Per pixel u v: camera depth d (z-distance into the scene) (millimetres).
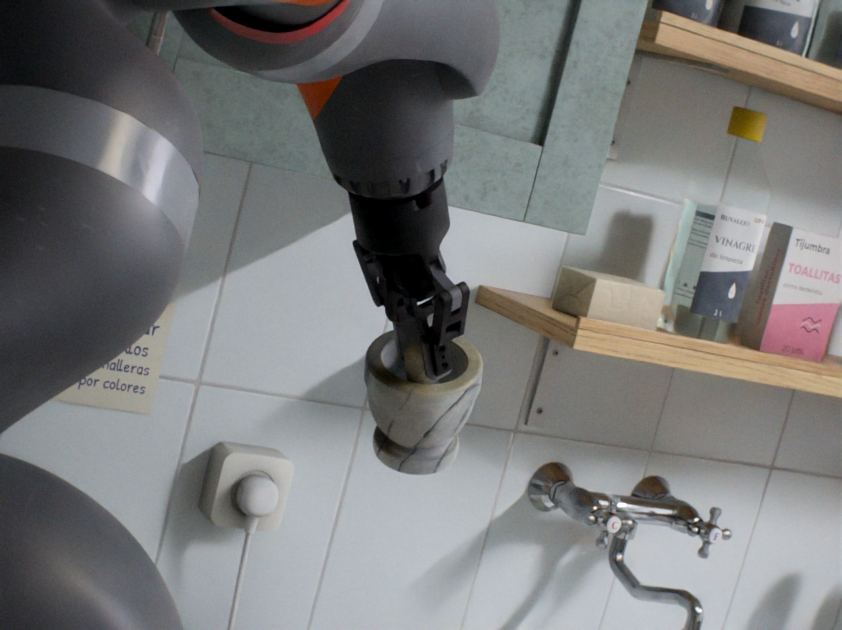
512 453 2026
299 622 1948
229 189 1787
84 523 687
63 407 1758
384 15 1108
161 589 709
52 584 653
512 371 1999
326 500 1926
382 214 1330
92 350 773
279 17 975
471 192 1537
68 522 680
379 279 1411
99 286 748
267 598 1921
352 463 1931
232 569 1892
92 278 744
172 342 1797
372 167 1293
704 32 1758
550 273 1992
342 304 1878
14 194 732
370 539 1965
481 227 1936
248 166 1791
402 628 2014
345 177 1312
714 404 2150
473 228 1931
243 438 1861
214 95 1405
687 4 1825
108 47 787
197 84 1396
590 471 2085
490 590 2059
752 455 2199
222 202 1787
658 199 2038
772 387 2188
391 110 1259
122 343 790
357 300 1886
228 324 1822
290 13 965
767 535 2245
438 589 2024
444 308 1346
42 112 753
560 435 2052
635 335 1806
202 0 893
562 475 2044
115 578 676
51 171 740
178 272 799
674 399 2118
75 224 738
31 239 728
